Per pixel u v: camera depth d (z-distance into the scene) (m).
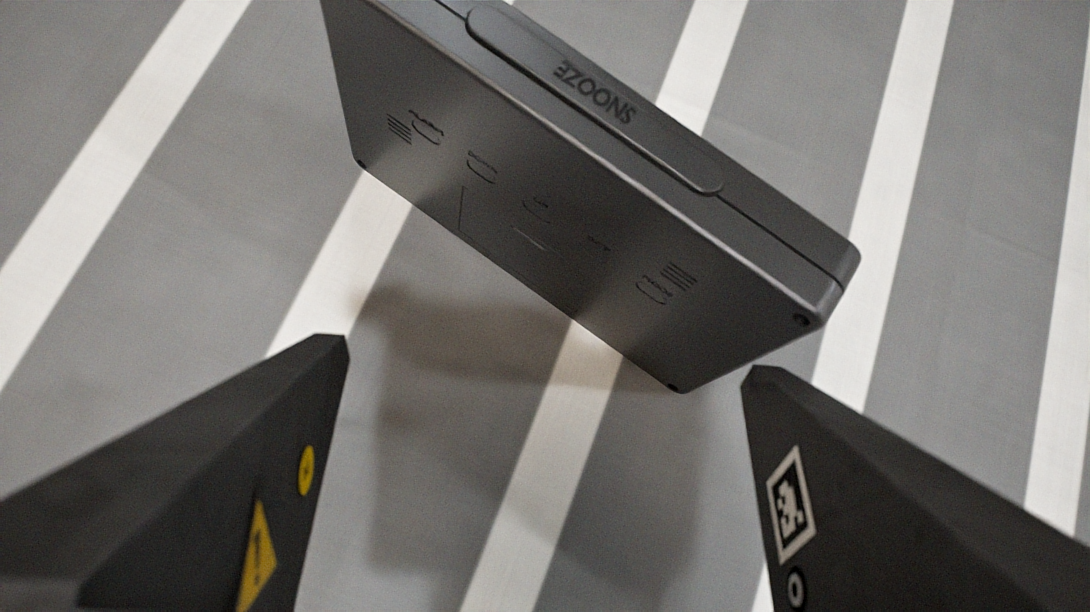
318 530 0.227
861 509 0.105
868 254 0.285
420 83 0.183
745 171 0.168
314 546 0.225
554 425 0.248
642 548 0.240
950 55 0.322
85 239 0.242
